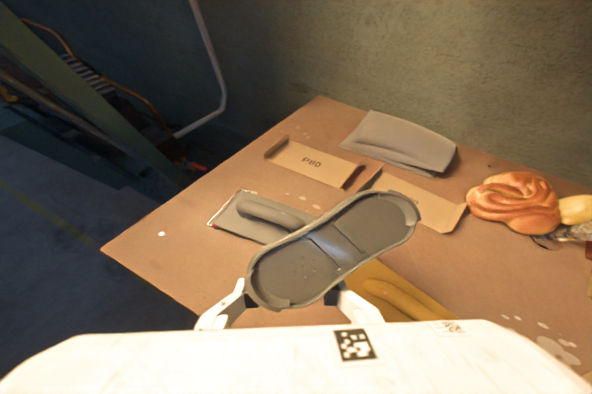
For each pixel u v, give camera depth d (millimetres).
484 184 342
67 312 912
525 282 291
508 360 73
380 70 389
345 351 75
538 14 248
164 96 918
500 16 264
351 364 71
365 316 99
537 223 304
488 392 63
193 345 77
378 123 382
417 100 405
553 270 302
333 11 344
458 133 423
